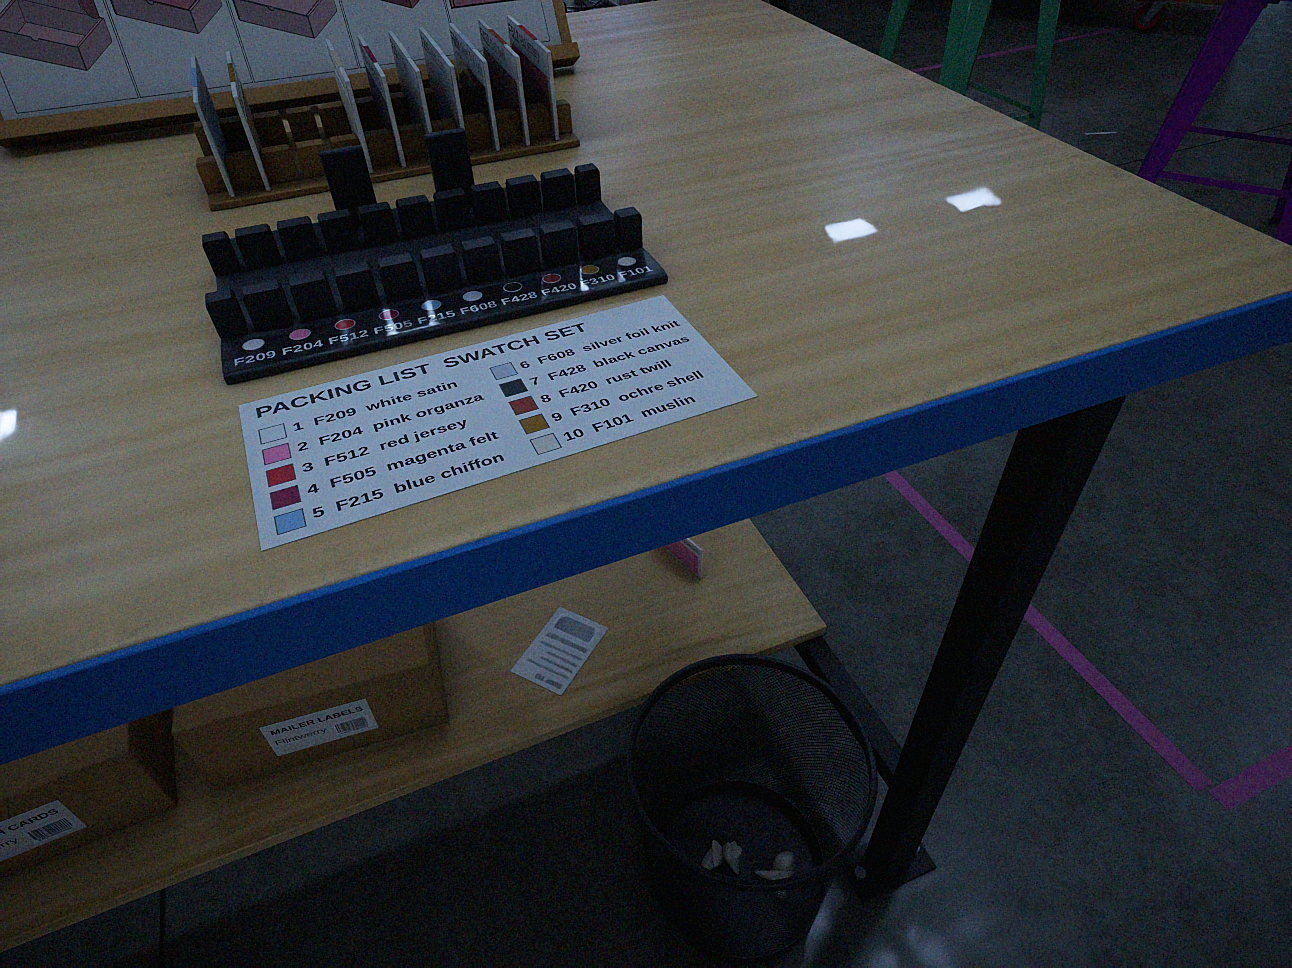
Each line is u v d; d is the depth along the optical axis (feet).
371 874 3.506
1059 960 3.206
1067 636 4.294
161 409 1.244
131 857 2.874
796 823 3.600
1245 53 10.894
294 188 1.780
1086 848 3.510
